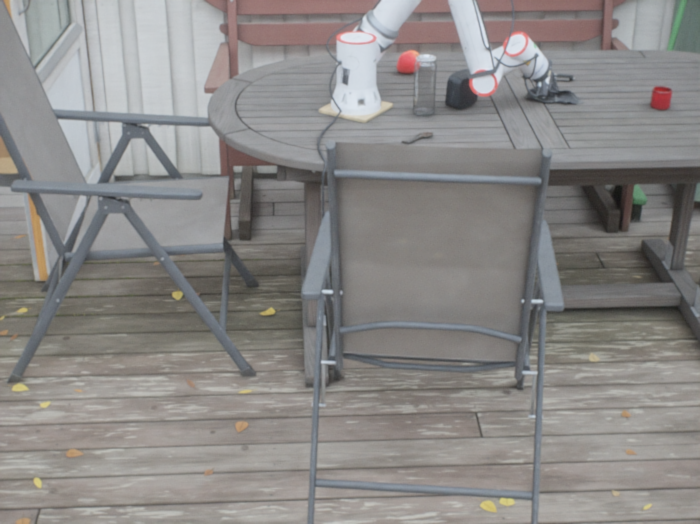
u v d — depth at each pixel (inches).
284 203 182.30
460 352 110.68
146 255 132.17
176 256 166.33
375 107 133.49
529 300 103.39
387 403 134.16
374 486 113.34
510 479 122.00
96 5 174.89
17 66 135.41
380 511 117.44
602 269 163.19
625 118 133.41
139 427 129.94
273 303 154.49
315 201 135.30
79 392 135.97
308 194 134.82
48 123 140.40
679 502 118.90
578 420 131.34
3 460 124.66
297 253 167.26
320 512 117.27
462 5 125.10
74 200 141.40
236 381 138.06
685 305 149.84
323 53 180.21
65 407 133.31
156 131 184.91
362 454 125.68
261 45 175.14
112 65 179.38
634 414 132.42
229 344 136.80
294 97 139.57
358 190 97.00
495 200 96.38
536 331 148.41
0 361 141.85
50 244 158.20
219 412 132.49
